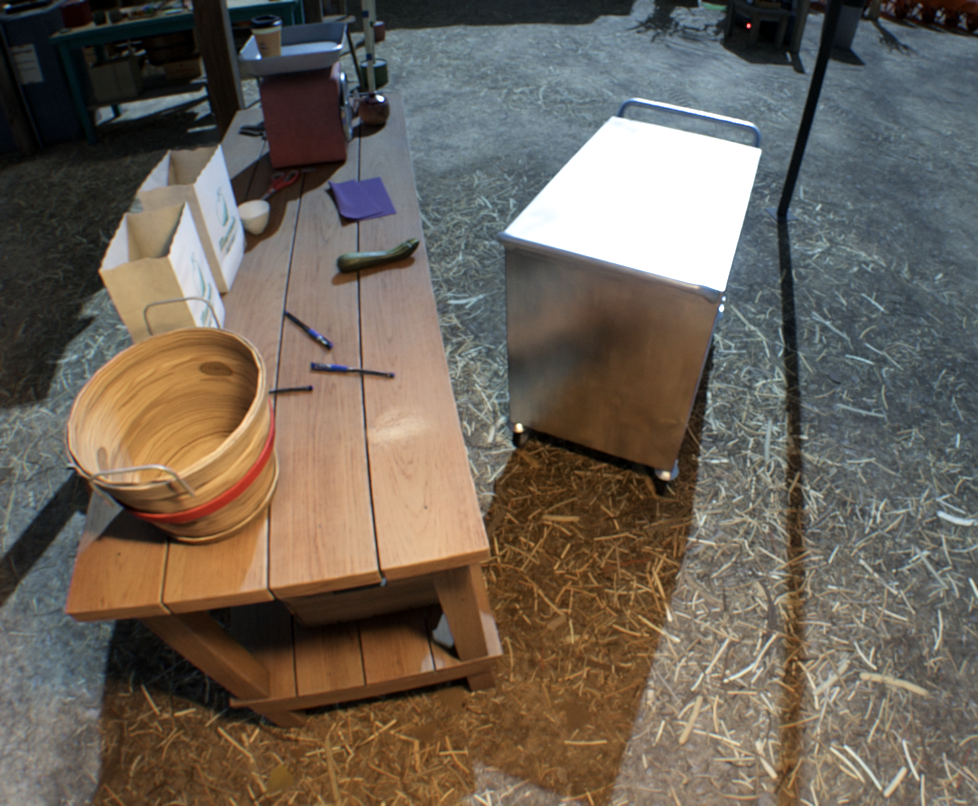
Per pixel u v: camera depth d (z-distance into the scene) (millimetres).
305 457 789
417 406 891
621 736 1186
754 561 1582
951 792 1065
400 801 1013
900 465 1886
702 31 6563
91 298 2129
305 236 1219
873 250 2992
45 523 1337
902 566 1579
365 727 1129
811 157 3878
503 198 3040
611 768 1125
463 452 833
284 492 739
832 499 1765
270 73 1256
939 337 2455
